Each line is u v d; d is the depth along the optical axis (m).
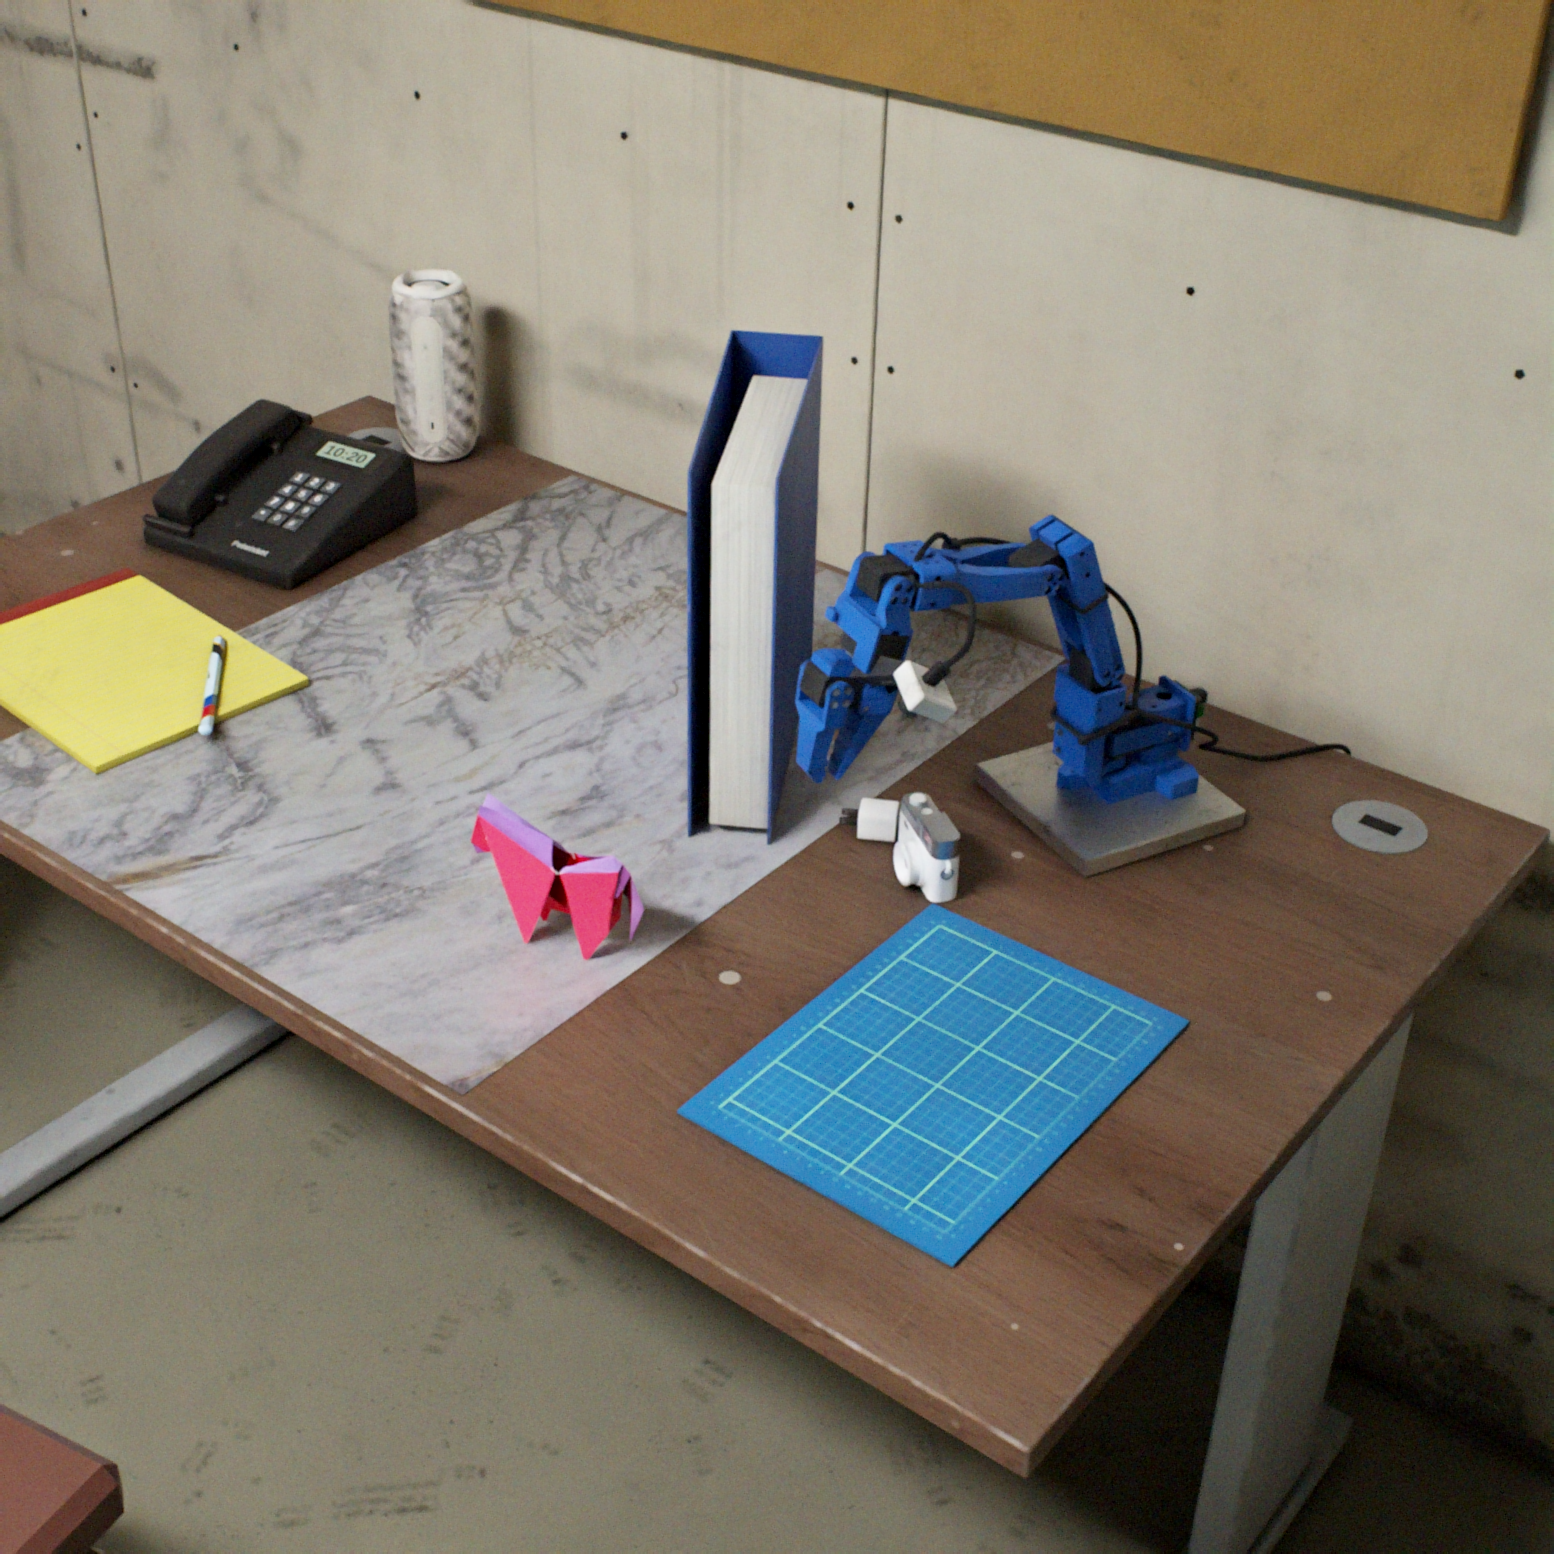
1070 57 1.713
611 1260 2.261
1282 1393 1.804
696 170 2.051
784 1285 1.261
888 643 1.475
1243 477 1.809
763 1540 1.963
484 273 2.297
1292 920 1.589
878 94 1.883
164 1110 2.428
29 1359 2.127
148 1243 2.266
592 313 2.219
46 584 2.005
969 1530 1.977
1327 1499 2.017
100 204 2.695
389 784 1.720
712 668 1.588
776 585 1.539
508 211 2.235
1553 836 1.764
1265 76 1.617
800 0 1.855
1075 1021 1.476
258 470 2.114
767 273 2.048
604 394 2.258
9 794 1.694
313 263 2.472
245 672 1.853
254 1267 2.240
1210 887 1.623
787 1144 1.362
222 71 2.433
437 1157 2.390
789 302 2.046
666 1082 1.415
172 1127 2.422
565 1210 2.323
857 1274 1.270
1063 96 1.732
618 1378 2.123
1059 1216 1.316
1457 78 1.527
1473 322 1.626
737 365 1.752
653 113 2.055
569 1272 2.244
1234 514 1.829
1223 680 1.908
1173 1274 1.277
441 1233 2.289
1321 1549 1.968
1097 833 1.653
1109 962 1.539
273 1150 2.394
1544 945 1.812
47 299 2.851
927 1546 1.961
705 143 2.030
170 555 2.063
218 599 1.987
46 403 2.961
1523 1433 2.050
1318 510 1.777
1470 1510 2.010
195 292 2.639
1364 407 1.712
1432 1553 1.967
